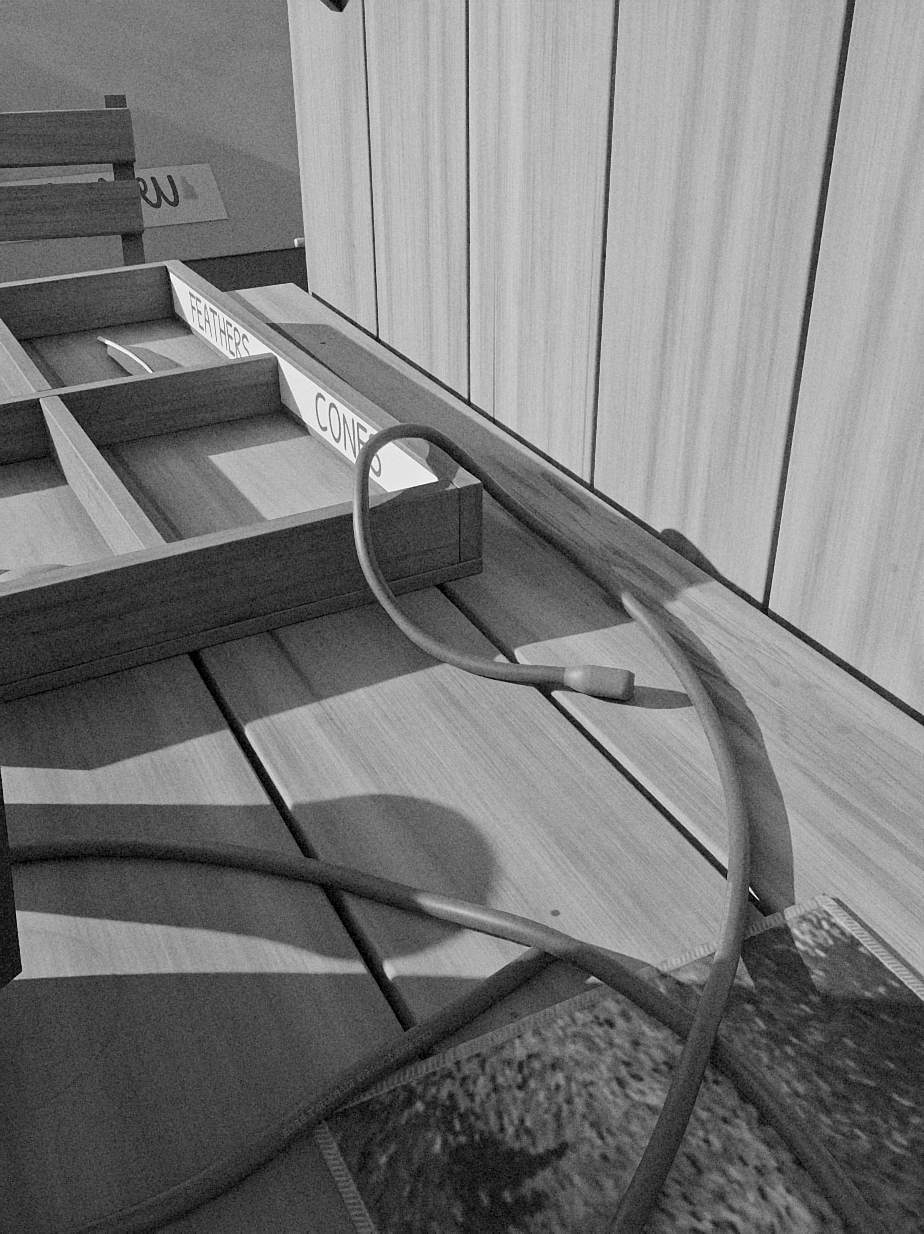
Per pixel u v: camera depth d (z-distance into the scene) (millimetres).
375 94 768
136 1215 271
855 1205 270
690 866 378
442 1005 331
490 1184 282
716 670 472
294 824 406
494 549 563
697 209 507
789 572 510
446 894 368
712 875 374
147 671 476
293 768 422
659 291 545
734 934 338
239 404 682
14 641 448
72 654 462
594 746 432
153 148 2508
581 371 622
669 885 370
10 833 394
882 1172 284
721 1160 287
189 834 392
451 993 334
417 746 432
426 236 751
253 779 417
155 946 350
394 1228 273
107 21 2508
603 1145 291
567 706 456
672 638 494
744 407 510
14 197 1258
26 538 559
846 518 470
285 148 2608
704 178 498
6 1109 303
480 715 449
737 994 331
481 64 640
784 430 491
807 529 493
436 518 517
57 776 419
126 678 472
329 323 869
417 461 547
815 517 486
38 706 456
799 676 469
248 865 374
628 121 536
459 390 761
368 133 795
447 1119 297
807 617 506
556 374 646
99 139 1269
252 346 715
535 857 382
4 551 548
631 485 605
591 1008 327
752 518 523
